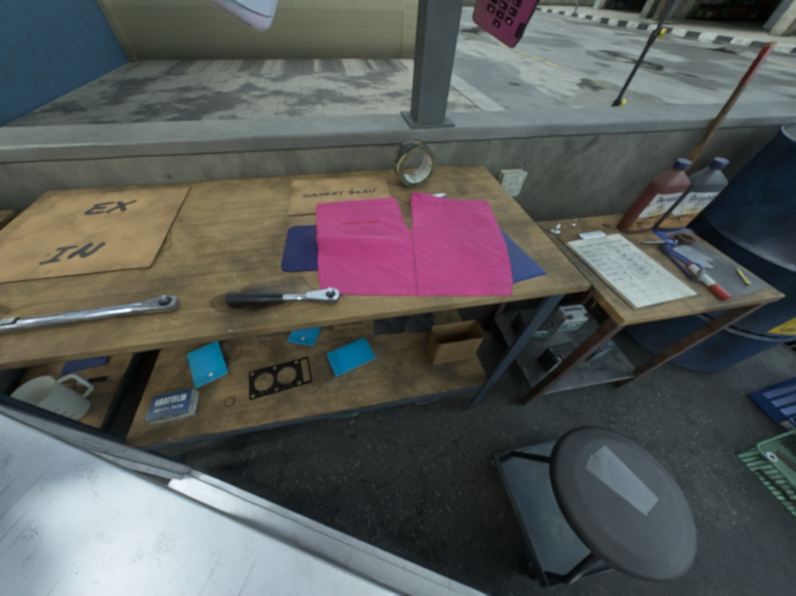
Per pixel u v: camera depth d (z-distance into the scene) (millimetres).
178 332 457
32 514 287
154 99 3829
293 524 805
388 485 997
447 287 535
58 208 673
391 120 855
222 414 891
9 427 340
